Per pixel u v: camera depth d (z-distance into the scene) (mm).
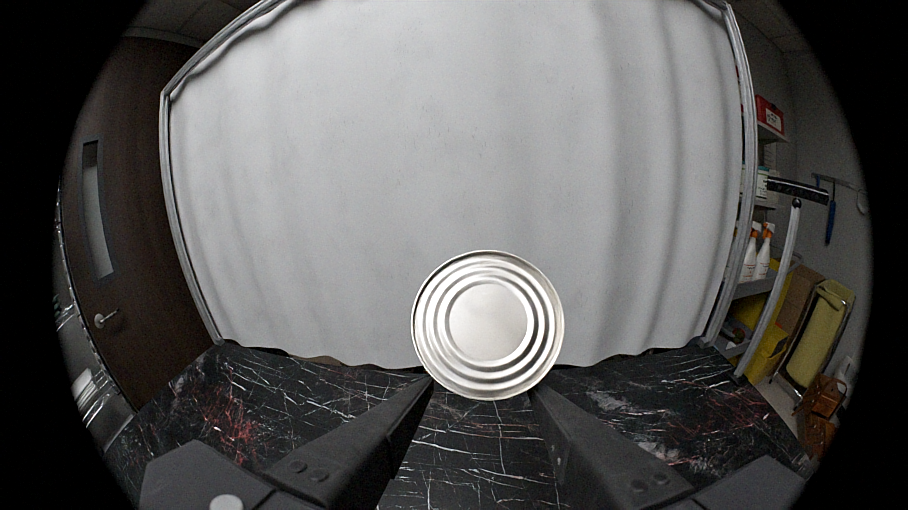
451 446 391
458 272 126
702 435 271
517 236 469
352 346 605
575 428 60
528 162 423
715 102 301
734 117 314
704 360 454
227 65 337
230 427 346
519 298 119
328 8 304
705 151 356
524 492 287
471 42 338
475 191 439
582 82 350
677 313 507
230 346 652
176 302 703
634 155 394
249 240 516
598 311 501
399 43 353
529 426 420
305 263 529
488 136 403
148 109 381
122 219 380
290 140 419
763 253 507
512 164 421
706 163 365
